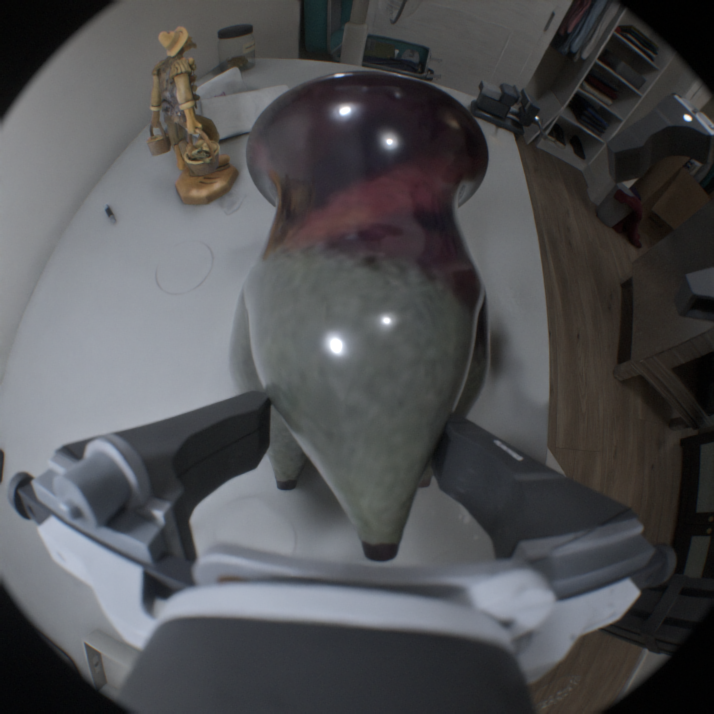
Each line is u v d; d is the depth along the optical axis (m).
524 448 0.256
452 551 0.220
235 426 0.101
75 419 0.200
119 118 0.278
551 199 1.525
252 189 0.302
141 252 0.260
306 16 0.612
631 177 0.113
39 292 0.226
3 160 0.116
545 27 0.749
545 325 0.302
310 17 0.616
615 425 1.118
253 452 0.110
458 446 0.108
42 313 0.220
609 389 1.170
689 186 1.111
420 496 0.232
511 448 0.099
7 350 0.206
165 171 0.298
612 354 1.236
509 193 0.364
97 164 0.283
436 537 0.222
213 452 0.092
